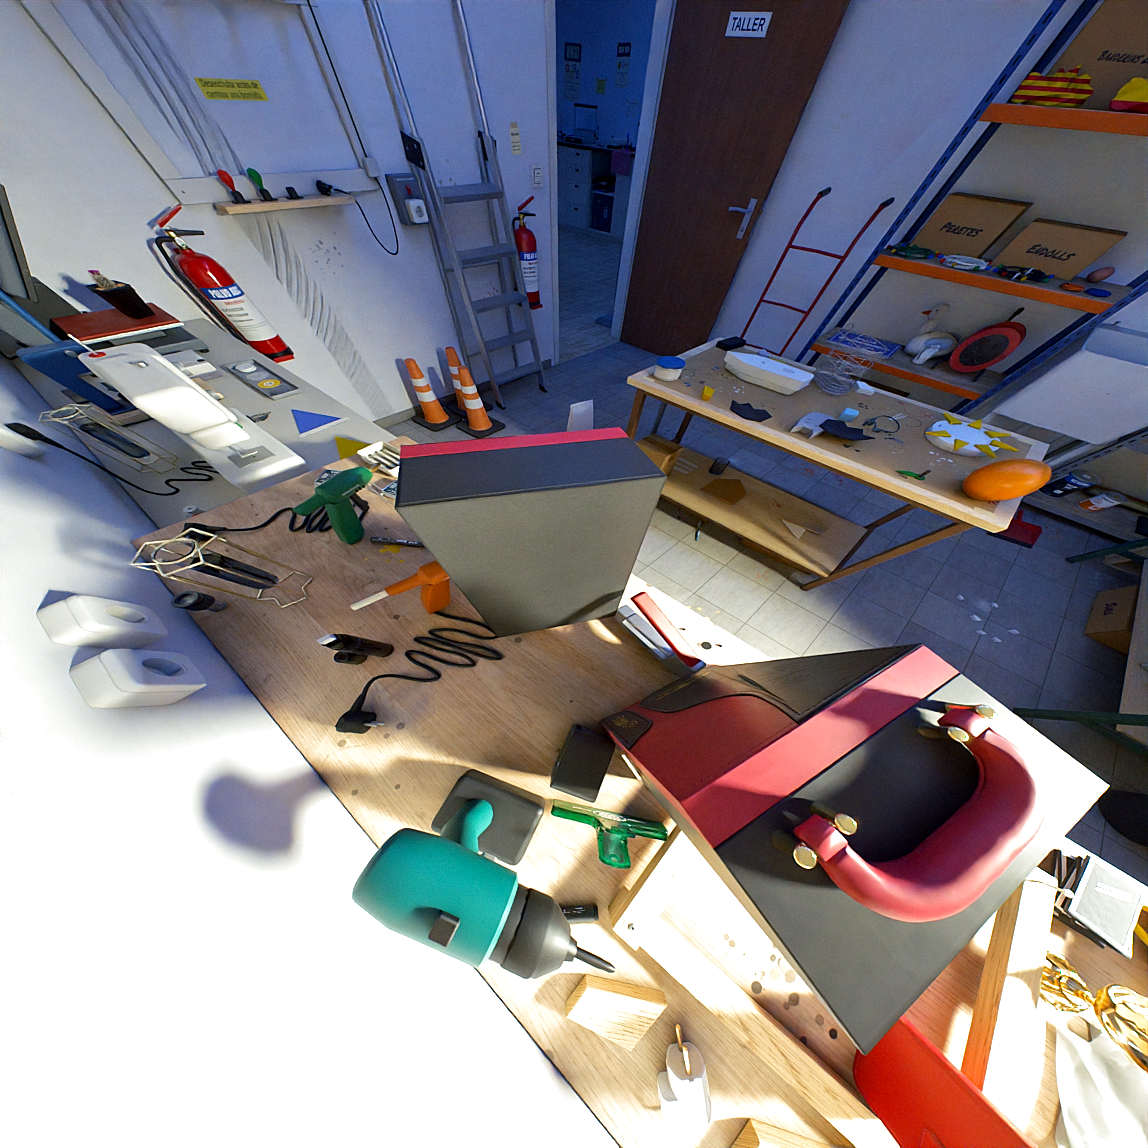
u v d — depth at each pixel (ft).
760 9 4.617
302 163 3.914
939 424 3.570
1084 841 3.618
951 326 6.049
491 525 0.802
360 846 1.215
